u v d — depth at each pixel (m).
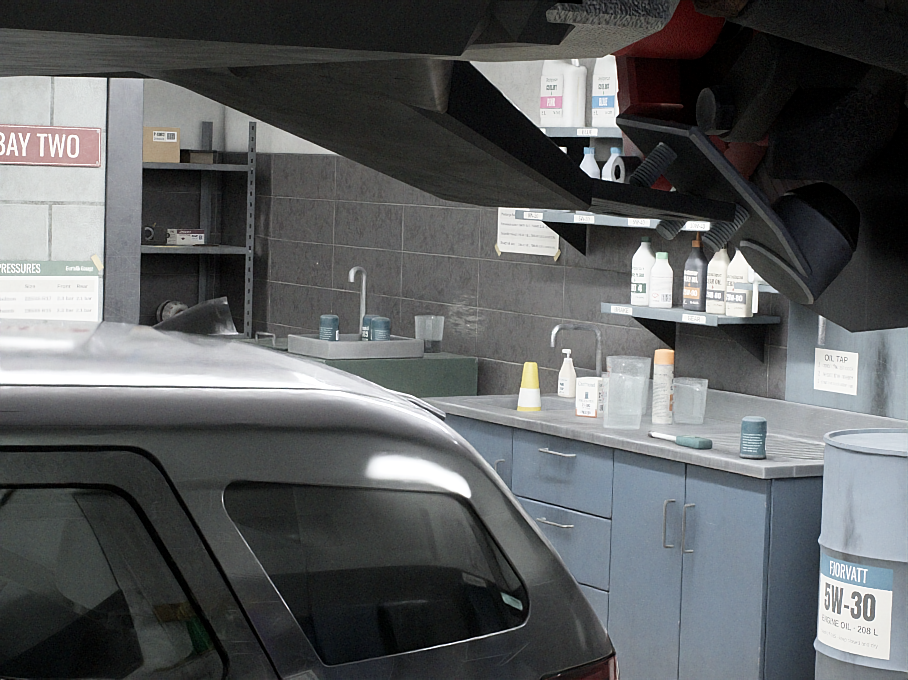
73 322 3.823
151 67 0.538
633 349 8.133
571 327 8.072
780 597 6.571
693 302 7.559
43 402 3.016
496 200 0.928
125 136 7.072
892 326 0.988
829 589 6.205
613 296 8.233
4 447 2.945
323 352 8.642
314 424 3.192
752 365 7.566
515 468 7.628
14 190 6.907
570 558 7.358
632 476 7.064
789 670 6.611
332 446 3.190
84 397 3.059
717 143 1.101
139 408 3.073
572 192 0.896
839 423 7.154
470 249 9.057
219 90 0.793
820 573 6.296
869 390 7.034
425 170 0.884
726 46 1.124
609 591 7.177
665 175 1.007
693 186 0.990
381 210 9.657
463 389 8.898
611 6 0.437
